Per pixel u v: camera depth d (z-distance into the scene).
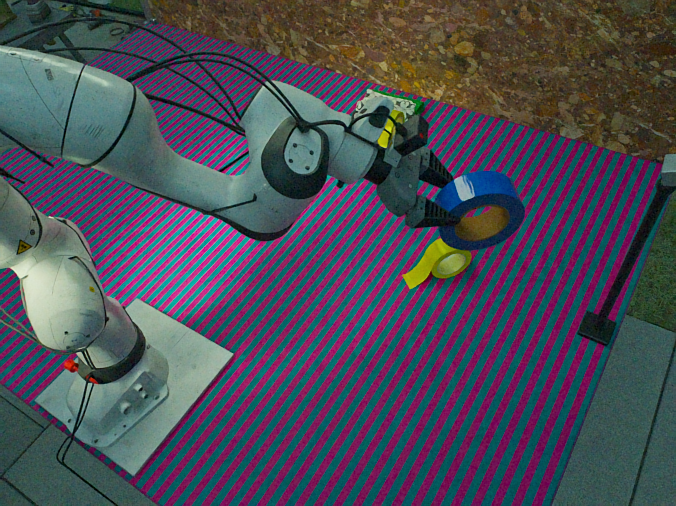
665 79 1.300
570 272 1.259
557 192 1.418
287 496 1.007
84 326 0.845
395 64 1.698
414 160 0.832
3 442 1.982
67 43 3.021
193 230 1.452
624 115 1.413
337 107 1.731
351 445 1.055
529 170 1.477
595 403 1.873
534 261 1.288
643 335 2.015
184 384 1.157
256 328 1.242
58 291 0.842
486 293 1.244
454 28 1.507
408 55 1.649
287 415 1.105
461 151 1.549
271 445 1.069
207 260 1.382
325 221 1.429
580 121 1.491
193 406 1.134
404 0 1.532
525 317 1.196
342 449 1.052
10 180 1.652
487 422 1.059
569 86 1.441
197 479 1.041
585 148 1.511
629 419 1.829
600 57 1.347
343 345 1.194
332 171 0.787
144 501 1.806
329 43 1.784
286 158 0.692
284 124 0.717
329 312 1.251
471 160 1.523
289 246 1.386
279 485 1.021
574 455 1.773
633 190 1.398
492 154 1.530
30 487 1.870
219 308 1.286
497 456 1.017
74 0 4.115
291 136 0.704
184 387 1.153
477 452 1.025
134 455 1.070
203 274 1.355
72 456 1.925
